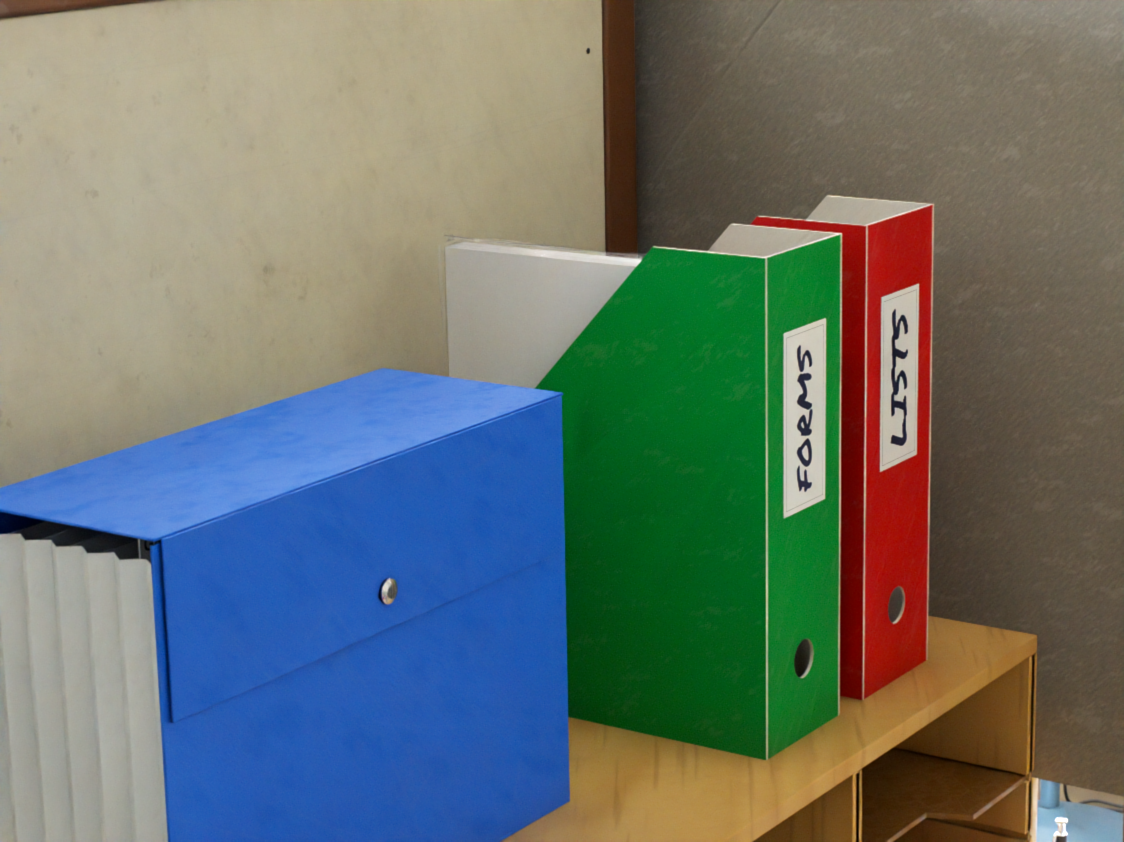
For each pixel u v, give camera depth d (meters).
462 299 1.613
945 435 1.821
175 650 1.189
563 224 1.827
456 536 1.360
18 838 1.268
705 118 1.877
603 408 1.556
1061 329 1.754
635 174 1.892
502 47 1.742
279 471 1.280
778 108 1.841
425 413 1.389
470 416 1.381
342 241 1.627
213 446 1.330
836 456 1.570
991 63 1.742
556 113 1.803
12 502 1.235
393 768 1.343
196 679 1.203
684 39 1.873
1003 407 1.791
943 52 1.760
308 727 1.281
